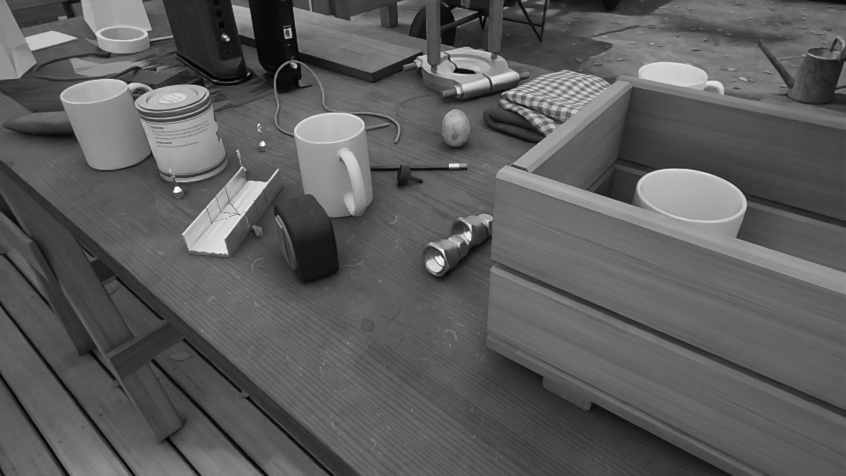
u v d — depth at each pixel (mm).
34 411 1377
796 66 3062
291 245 523
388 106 890
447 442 404
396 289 539
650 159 491
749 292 289
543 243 359
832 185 415
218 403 1379
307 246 519
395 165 721
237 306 526
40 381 1452
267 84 977
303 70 1032
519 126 798
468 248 572
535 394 436
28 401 1402
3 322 1632
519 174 352
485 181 696
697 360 331
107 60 1100
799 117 408
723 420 341
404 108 882
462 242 557
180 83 892
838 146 401
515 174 352
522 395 435
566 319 380
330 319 508
